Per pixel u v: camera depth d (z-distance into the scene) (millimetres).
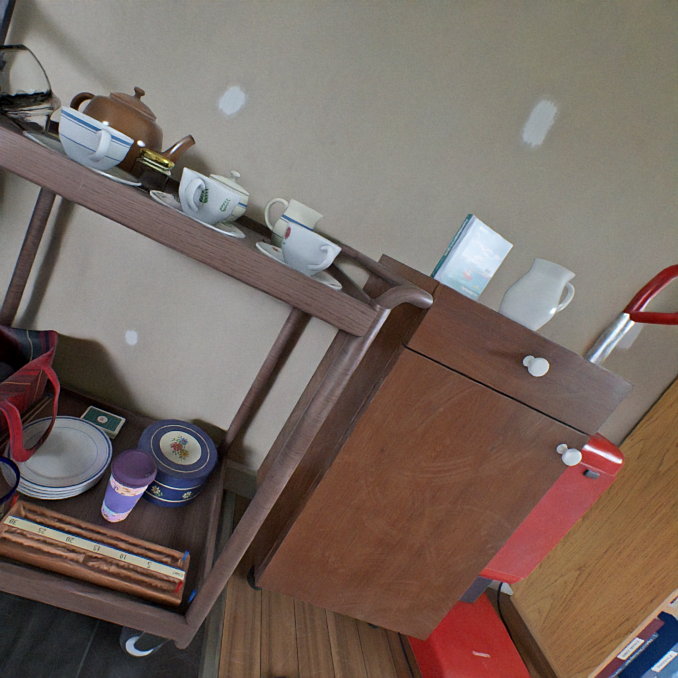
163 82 751
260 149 795
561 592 1018
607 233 883
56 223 817
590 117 809
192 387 944
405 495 668
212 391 950
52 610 613
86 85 746
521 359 602
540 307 720
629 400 1019
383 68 763
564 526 847
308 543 688
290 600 823
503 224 865
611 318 947
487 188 841
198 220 443
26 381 679
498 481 669
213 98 763
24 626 580
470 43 757
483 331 585
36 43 722
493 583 1172
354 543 693
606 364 984
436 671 779
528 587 1098
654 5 754
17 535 561
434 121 796
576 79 786
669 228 887
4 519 572
